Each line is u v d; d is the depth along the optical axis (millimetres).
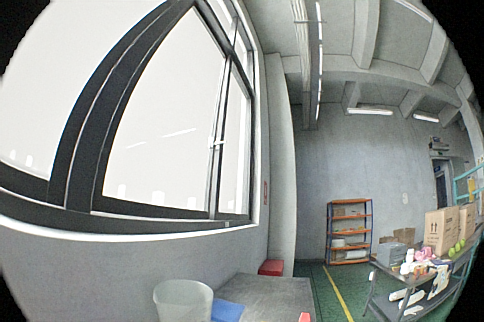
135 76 414
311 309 423
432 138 2230
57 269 109
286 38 2317
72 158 230
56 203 178
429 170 2236
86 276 166
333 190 3513
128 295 245
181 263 451
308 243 3431
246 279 800
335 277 2121
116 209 377
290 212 1955
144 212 480
